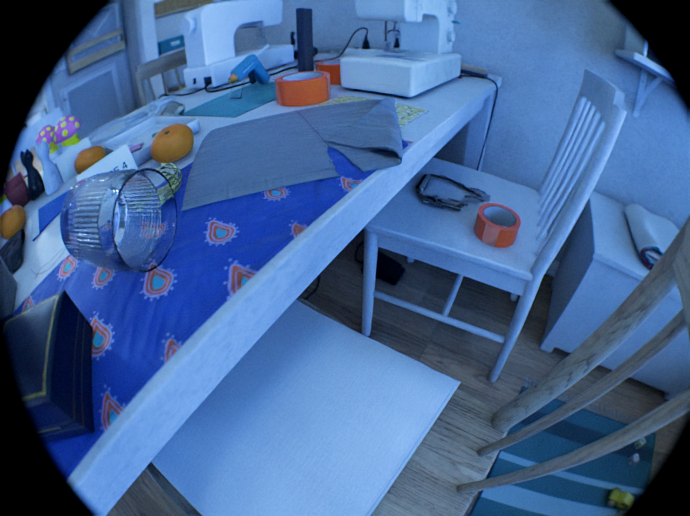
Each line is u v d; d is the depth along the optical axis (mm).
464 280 1250
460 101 587
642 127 698
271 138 425
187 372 190
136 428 154
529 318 1105
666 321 630
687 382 643
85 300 216
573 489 620
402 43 689
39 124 583
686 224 139
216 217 294
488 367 973
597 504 555
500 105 985
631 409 768
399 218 770
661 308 626
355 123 450
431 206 807
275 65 899
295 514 255
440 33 625
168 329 201
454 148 1196
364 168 352
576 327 856
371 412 337
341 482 284
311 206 302
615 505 519
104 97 1845
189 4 2034
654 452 613
